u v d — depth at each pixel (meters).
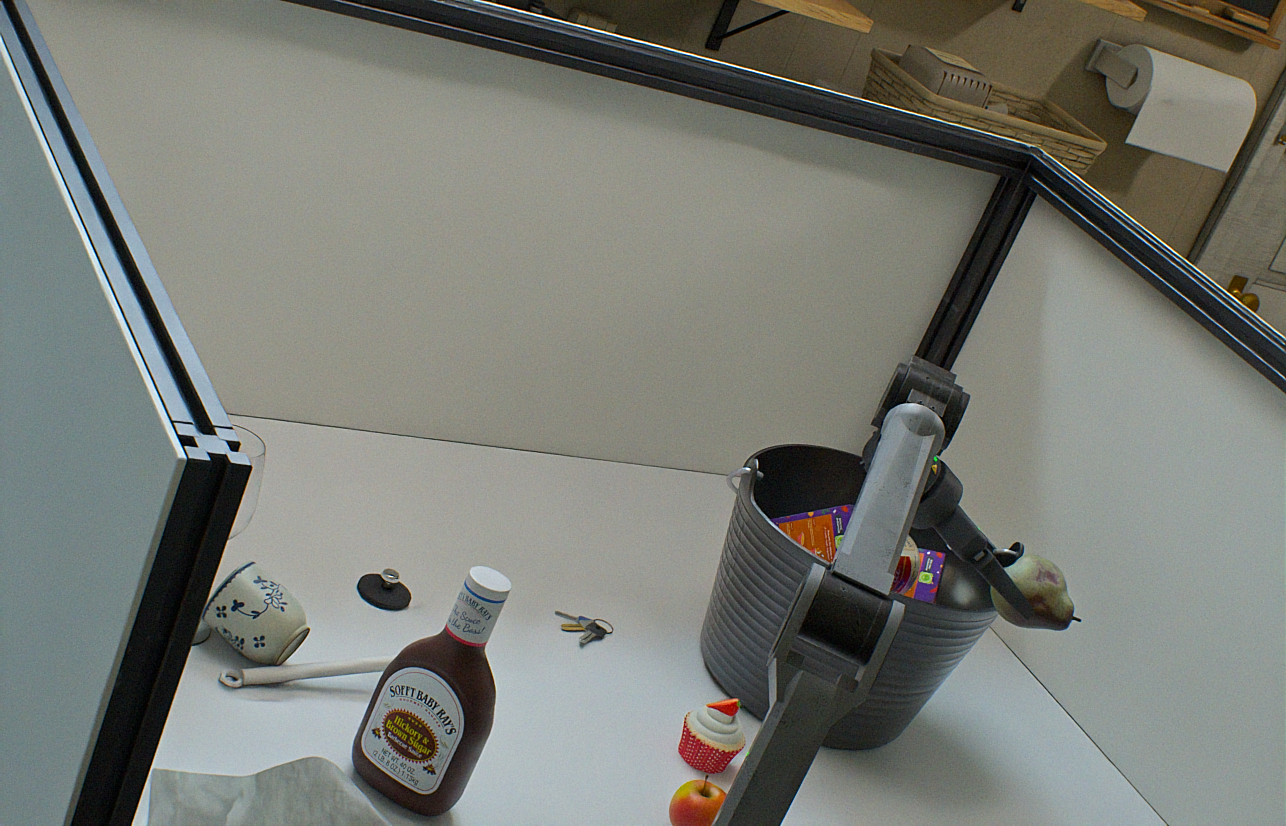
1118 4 3.226
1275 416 2.315
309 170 2.257
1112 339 2.550
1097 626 2.514
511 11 2.247
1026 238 2.703
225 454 1.125
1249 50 3.728
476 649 1.795
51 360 1.322
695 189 2.499
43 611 1.277
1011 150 2.631
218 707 1.870
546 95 2.336
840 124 2.489
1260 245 4.026
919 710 2.274
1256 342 2.301
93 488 1.218
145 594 1.141
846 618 1.594
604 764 2.038
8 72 1.511
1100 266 2.581
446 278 2.413
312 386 2.414
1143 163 3.768
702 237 2.544
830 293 2.685
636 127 2.413
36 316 1.364
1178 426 2.440
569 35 2.259
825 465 2.389
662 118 2.422
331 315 2.372
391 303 2.399
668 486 2.677
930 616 2.123
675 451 2.718
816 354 2.733
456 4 2.183
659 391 2.650
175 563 1.138
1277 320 4.172
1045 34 3.503
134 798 1.218
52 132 1.436
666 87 2.352
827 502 2.405
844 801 2.150
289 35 2.158
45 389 1.326
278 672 1.926
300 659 1.993
